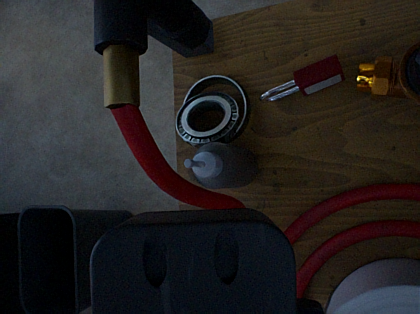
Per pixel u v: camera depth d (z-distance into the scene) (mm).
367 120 376
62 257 1384
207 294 84
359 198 361
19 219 1238
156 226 84
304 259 393
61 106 1694
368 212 371
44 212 1301
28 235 1263
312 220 378
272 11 422
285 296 83
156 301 84
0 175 1834
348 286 324
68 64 1692
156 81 1499
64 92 1691
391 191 350
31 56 1793
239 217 90
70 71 1684
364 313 271
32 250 1272
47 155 1711
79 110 1649
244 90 423
